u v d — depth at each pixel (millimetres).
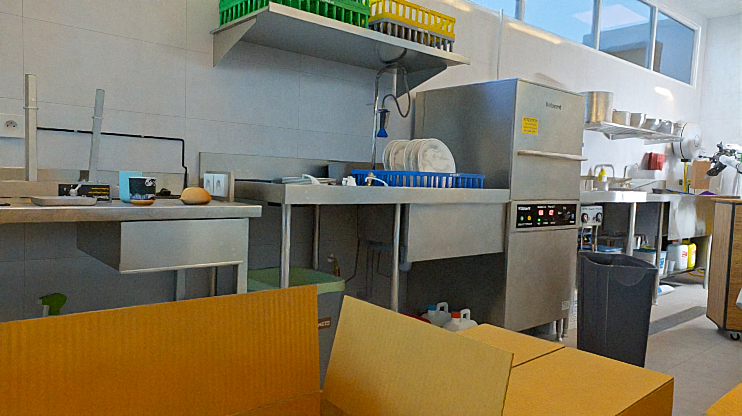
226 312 606
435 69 2912
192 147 2382
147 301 2302
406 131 3257
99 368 522
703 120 6444
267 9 1990
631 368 739
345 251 3007
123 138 2191
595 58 4725
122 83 2174
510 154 2714
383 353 605
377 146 3109
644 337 2147
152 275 2308
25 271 2003
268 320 638
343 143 2942
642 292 2128
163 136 2295
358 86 2983
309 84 2767
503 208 2716
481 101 2850
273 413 634
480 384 498
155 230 1629
